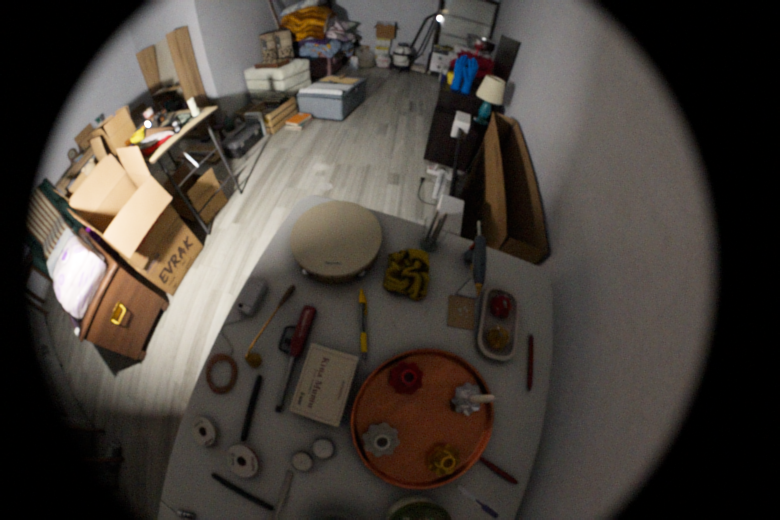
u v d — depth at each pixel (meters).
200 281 1.262
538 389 0.394
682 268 0.148
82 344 0.883
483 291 0.505
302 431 0.352
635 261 0.268
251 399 0.362
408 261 0.515
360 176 1.751
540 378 0.406
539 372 0.413
